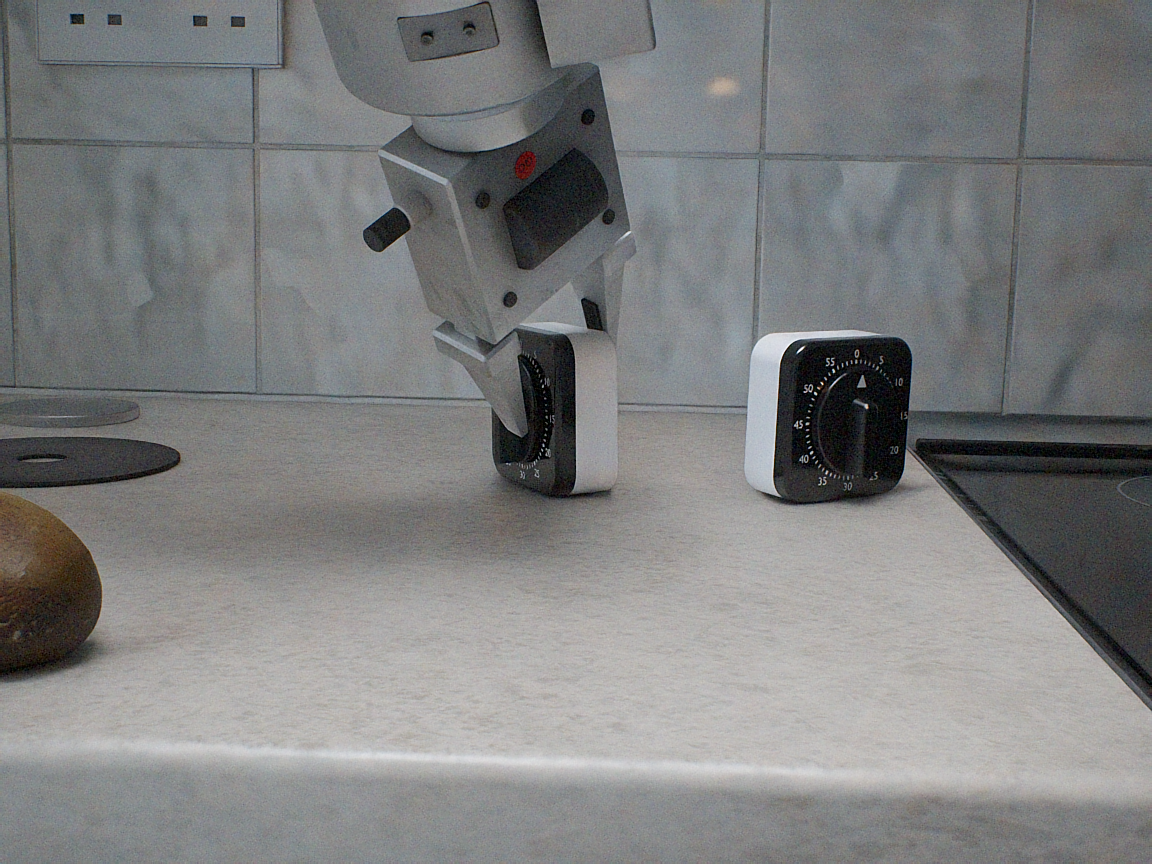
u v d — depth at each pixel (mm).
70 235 961
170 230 958
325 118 943
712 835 374
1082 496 794
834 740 391
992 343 943
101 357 972
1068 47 915
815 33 921
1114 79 916
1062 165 926
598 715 406
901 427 704
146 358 971
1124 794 368
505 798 375
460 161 566
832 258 940
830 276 942
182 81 944
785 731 397
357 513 645
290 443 812
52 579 428
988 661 460
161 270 962
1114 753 386
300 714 402
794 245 940
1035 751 386
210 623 482
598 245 637
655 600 519
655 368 956
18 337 974
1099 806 368
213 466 743
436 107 530
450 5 502
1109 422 955
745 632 484
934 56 919
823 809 371
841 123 928
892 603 522
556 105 573
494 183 577
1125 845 369
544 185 591
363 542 594
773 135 931
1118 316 937
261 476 721
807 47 922
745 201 938
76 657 445
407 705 410
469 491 696
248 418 893
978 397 949
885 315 944
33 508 443
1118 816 368
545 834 376
